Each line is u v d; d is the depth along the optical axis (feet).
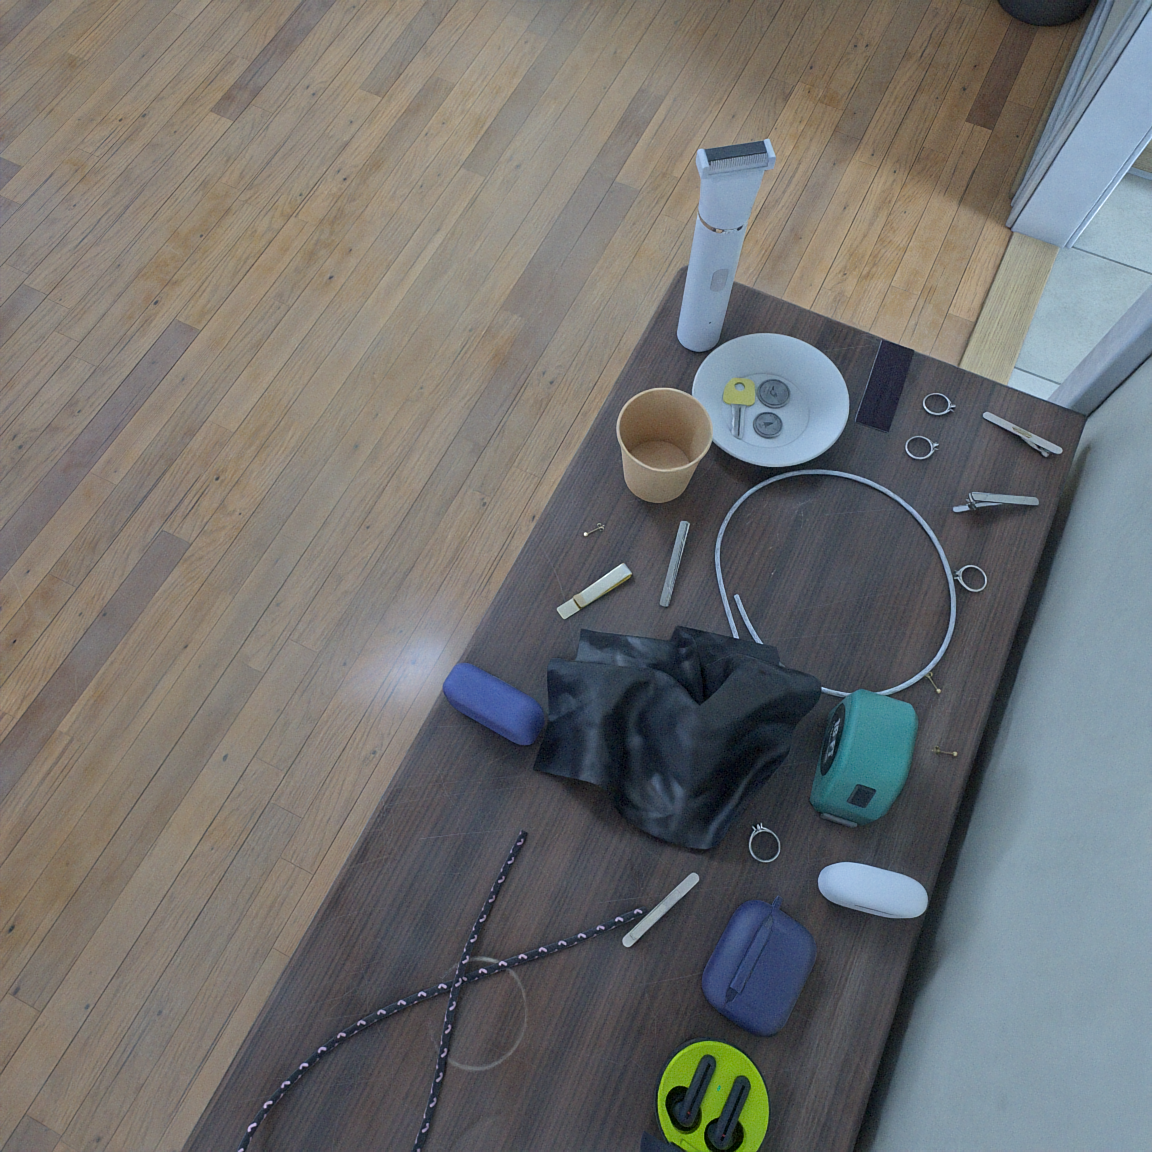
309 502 4.949
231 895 4.189
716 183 1.719
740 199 1.755
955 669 1.909
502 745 1.838
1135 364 2.118
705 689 1.801
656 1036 1.645
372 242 5.625
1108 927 1.224
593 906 1.725
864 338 2.224
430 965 1.684
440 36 6.296
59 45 6.203
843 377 2.181
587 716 1.738
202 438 5.091
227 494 4.961
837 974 1.687
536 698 1.876
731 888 1.740
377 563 4.817
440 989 1.655
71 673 4.576
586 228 5.686
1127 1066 1.067
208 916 4.156
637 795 1.766
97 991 4.040
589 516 2.035
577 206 5.752
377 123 5.992
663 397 1.950
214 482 4.988
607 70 6.195
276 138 5.931
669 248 5.634
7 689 4.543
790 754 1.838
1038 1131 1.181
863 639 1.932
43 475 4.992
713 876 1.748
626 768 1.763
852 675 1.902
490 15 6.378
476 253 5.603
